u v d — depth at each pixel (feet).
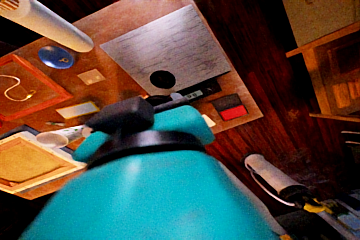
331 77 3.034
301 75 3.639
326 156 5.334
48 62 0.947
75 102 1.127
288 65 3.476
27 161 1.326
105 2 2.564
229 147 4.607
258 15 2.901
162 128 0.196
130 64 0.935
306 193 2.912
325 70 2.942
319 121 4.456
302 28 2.573
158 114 0.251
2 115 1.069
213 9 2.776
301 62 3.472
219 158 4.807
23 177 1.425
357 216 5.955
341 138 4.937
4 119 1.077
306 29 2.532
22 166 1.352
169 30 0.865
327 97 3.308
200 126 0.200
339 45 2.720
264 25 3.001
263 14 2.901
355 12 1.915
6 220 5.261
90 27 0.904
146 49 0.902
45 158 1.337
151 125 0.213
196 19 0.851
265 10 2.871
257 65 3.399
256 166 4.186
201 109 1.273
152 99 0.447
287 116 4.233
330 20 2.167
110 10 0.873
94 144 0.208
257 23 2.969
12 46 1.677
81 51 0.914
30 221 5.435
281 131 4.498
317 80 3.195
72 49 0.952
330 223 6.182
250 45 3.165
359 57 2.879
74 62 0.991
